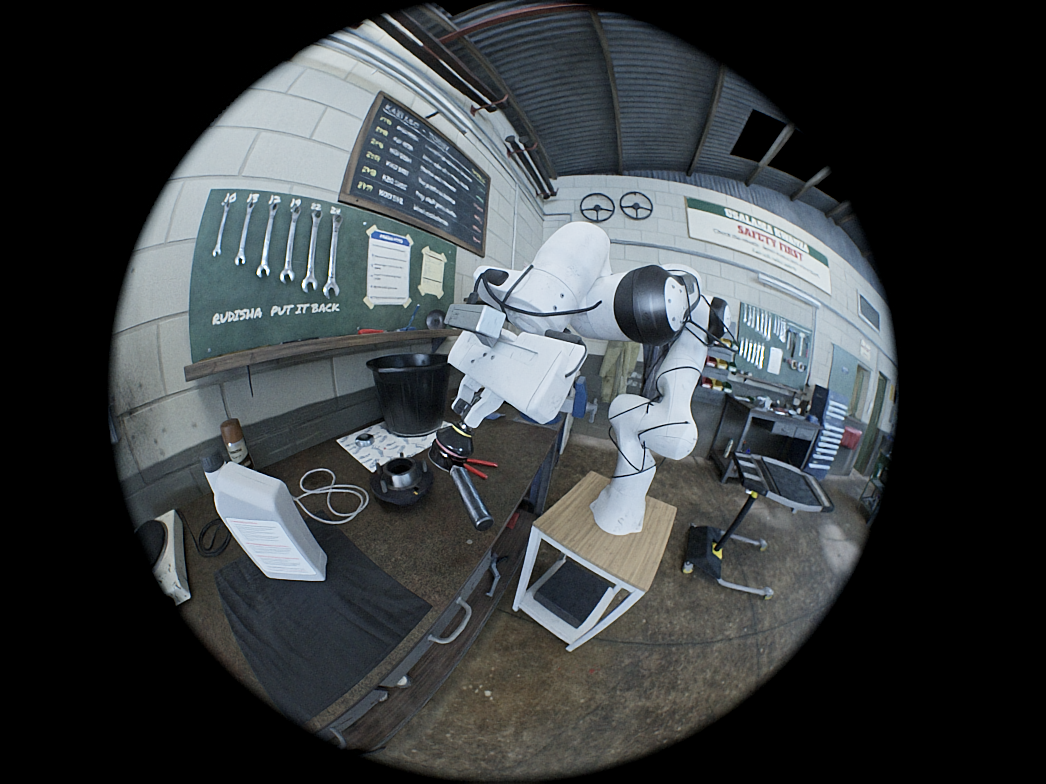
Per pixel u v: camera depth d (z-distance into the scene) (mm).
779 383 1382
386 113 391
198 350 209
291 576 188
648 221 1795
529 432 871
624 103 698
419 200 776
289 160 241
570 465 2131
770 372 1462
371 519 395
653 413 447
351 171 444
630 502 500
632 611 702
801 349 1127
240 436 318
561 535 537
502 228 1516
